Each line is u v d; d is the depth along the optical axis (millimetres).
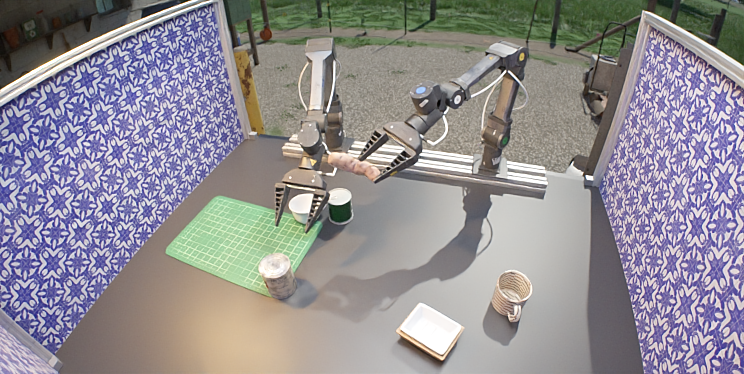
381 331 775
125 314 801
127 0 3569
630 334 684
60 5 2646
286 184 935
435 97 828
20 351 438
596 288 808
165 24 951
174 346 737
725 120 460
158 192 1062
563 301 792
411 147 823
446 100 863
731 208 430
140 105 930
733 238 413
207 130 1264
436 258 941
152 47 925
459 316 793
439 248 969
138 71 895
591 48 5445
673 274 591
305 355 732
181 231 1061
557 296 806
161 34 946
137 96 912
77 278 766
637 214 815
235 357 724
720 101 474
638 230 795
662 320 591
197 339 757
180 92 1088
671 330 547
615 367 628
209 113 1258
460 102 878
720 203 464
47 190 662
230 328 785
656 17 687
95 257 828
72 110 704
